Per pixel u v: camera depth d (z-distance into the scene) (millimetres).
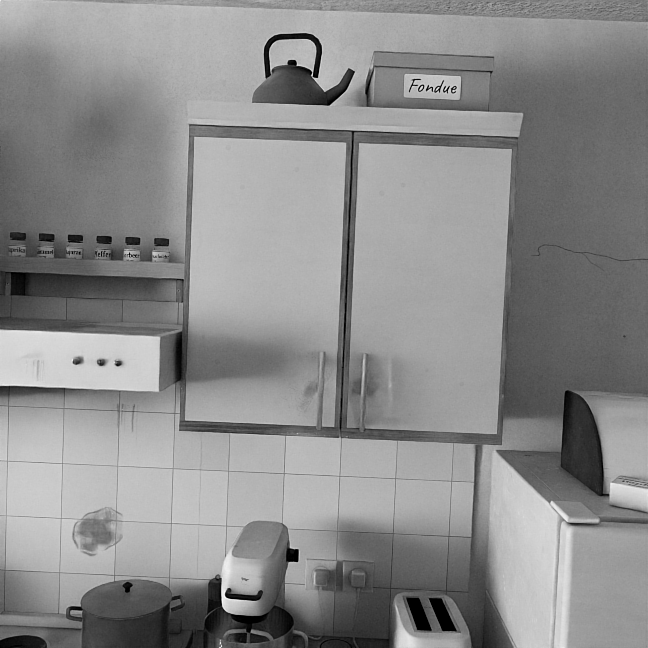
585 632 1243
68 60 1854
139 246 1871
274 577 1521
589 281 1856
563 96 1837
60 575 1905
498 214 1524
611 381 1867
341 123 1516
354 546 1888
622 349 1863
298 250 1534
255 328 1543
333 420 1549
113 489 1892
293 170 1527
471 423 1544
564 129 1841
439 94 1568
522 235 1854
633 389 1867
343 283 1535
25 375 1416
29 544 1902
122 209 1868
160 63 1850
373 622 1896
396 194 1525
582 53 1832
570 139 1842
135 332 1488
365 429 1548
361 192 1526
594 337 1863
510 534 1619
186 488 1889
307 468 1881
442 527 1882
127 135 1859
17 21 1851
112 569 1902
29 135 1864
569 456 1608
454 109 1570
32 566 1905
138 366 1411
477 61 1562
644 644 1243
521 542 1526
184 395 1551
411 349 1539
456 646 1517
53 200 1870
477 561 1893
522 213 1852
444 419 1545
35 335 1412
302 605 1898
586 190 1846
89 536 1898
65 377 1415
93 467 1891
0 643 1772
